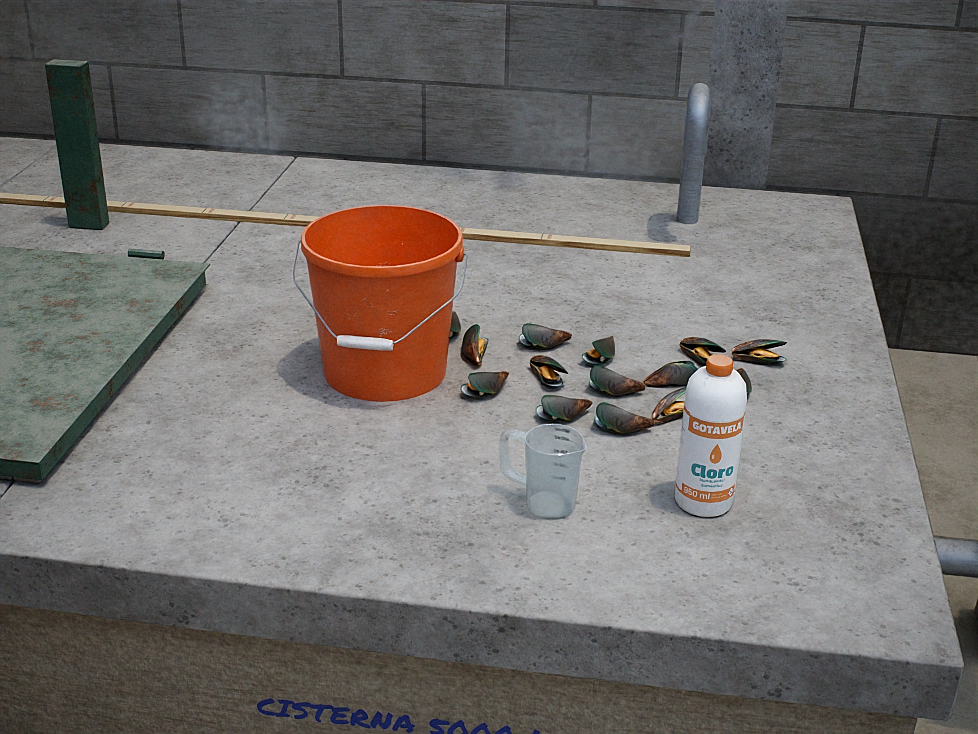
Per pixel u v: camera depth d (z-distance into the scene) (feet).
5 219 9.110
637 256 8.702
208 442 6.542
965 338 10.252
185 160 10.241
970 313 10.144
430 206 9.444
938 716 5.291
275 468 6.341
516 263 8.566
